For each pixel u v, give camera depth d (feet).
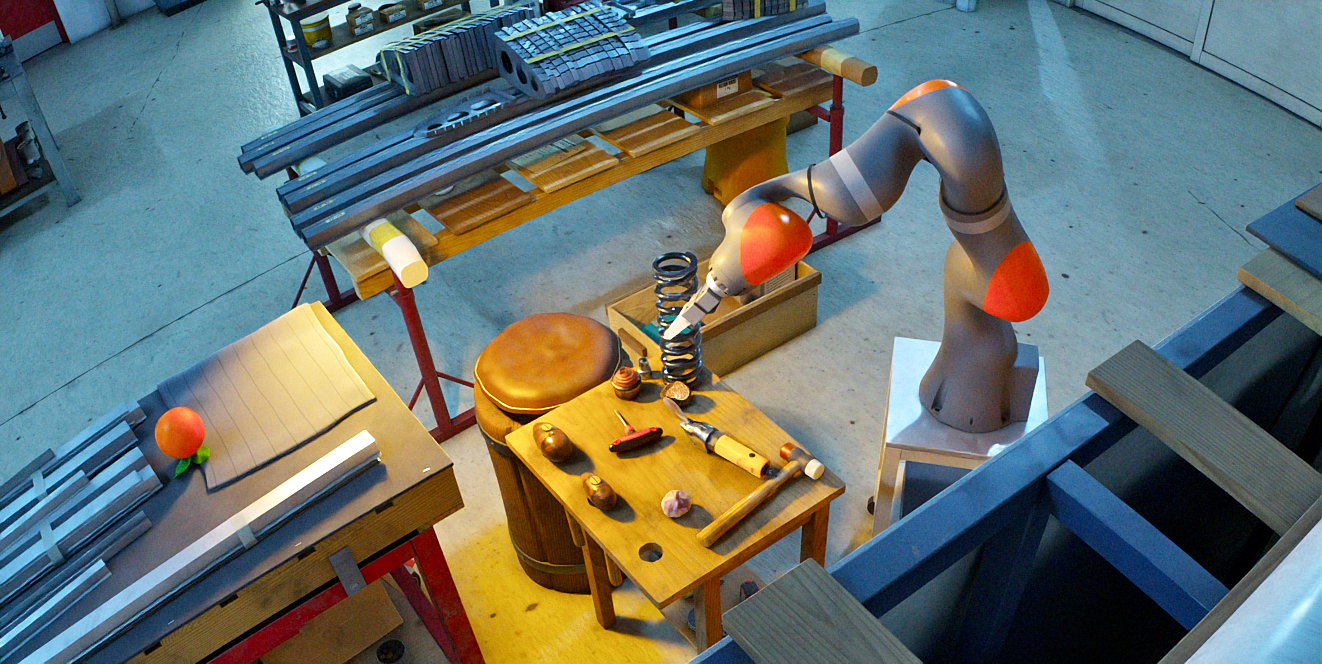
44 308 13.159
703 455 6.561
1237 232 12.024
